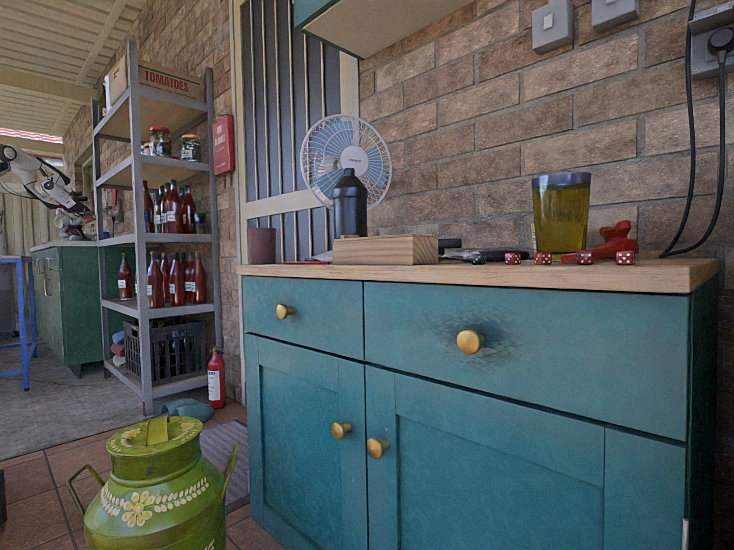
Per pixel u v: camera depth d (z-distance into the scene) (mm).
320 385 786
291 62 1591
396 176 1211
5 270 3868
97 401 2108
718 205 635
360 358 698
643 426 399
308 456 841
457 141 1055
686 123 712
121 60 1903
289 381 881
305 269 779
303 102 1554
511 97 942
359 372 701
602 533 437
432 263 628
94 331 2564
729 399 687
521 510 504
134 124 1833
